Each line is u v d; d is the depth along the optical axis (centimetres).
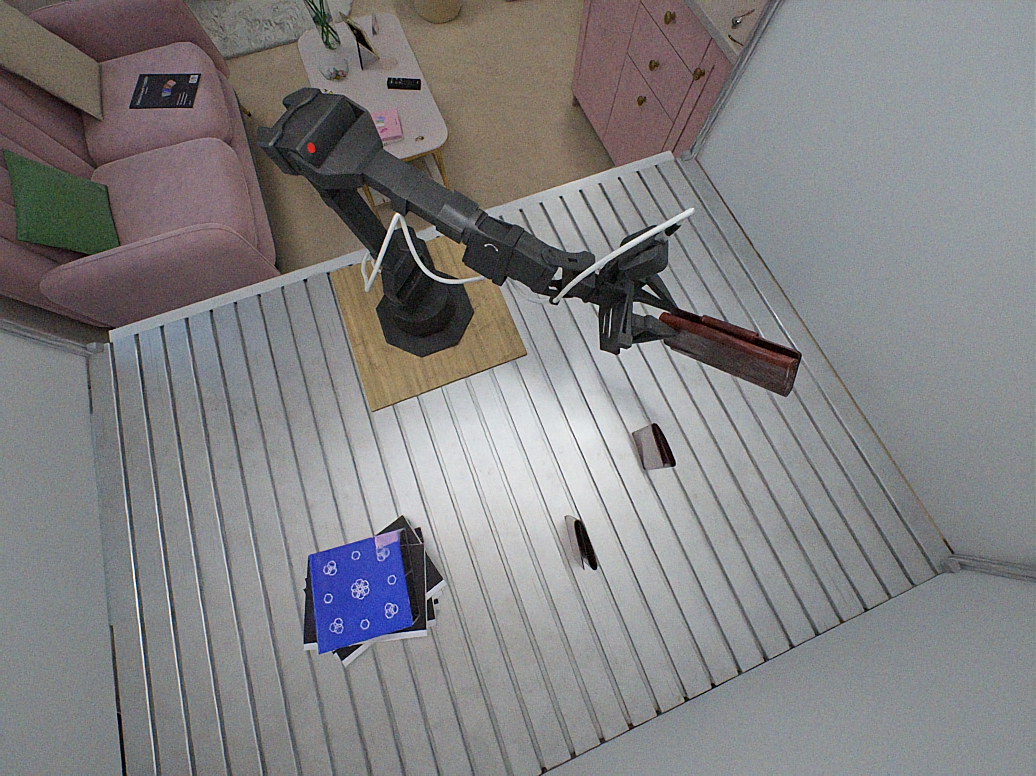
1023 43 44.4
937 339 62.7
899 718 48.1
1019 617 55.4
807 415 80.7
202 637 67.5
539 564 71.2
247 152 178.7
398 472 75.6
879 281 67.8
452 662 66.8
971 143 51.2
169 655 66.7
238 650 67.0
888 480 76.0
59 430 71.6
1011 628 54.2
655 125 160.0
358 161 42.0
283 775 62.2
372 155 42.9
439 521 73.2
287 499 74.0
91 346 80.5
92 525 71.1
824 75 64.5
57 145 149.5
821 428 78.8
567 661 66.9
